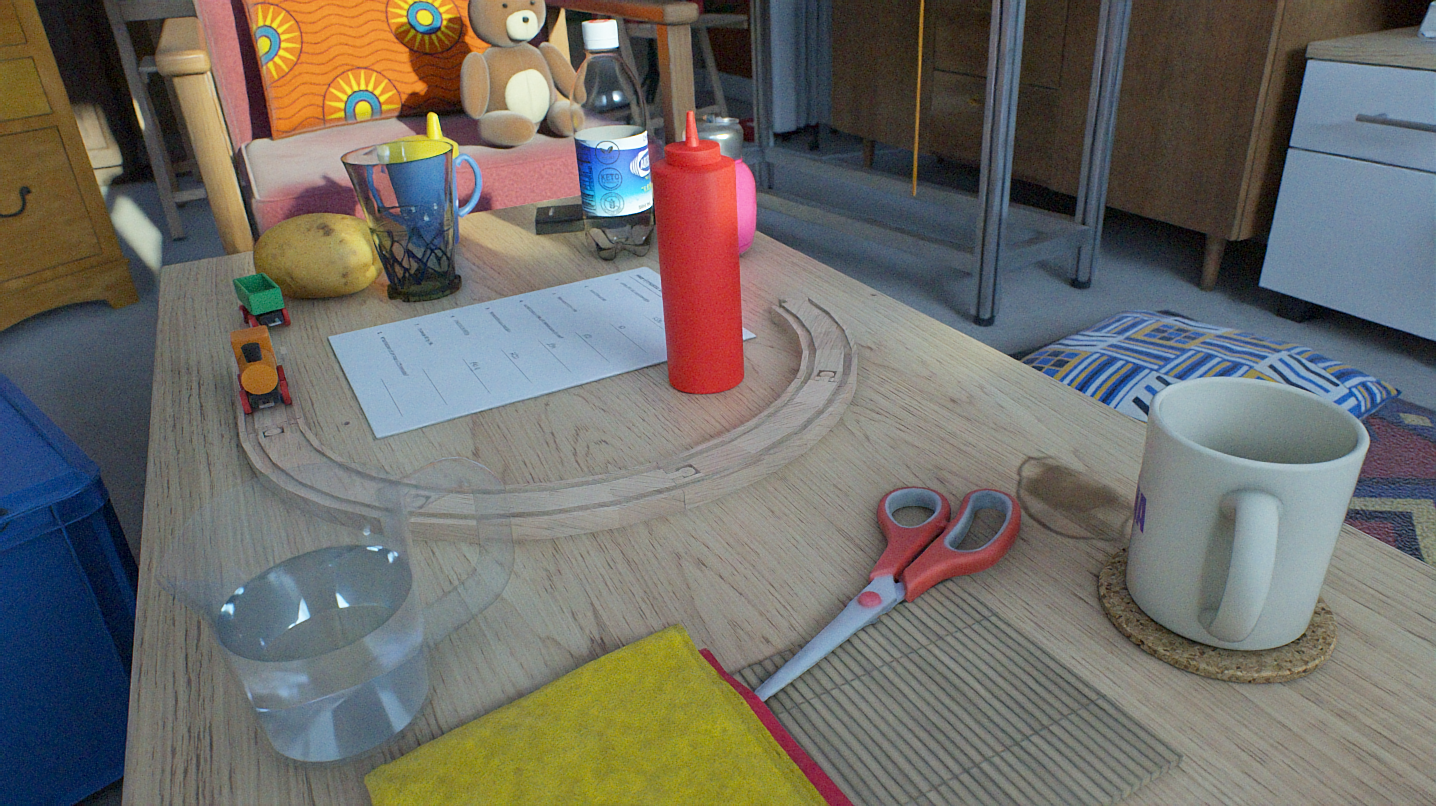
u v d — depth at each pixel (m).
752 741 0.367
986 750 0.374
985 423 0.618
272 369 0.651
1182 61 1.814
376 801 0.352
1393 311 1.610
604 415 0.655
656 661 0.404
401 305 0.869
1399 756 0.367
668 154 0.615
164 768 0.393
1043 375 0.676
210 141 1.232
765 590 0.476
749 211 0.920
